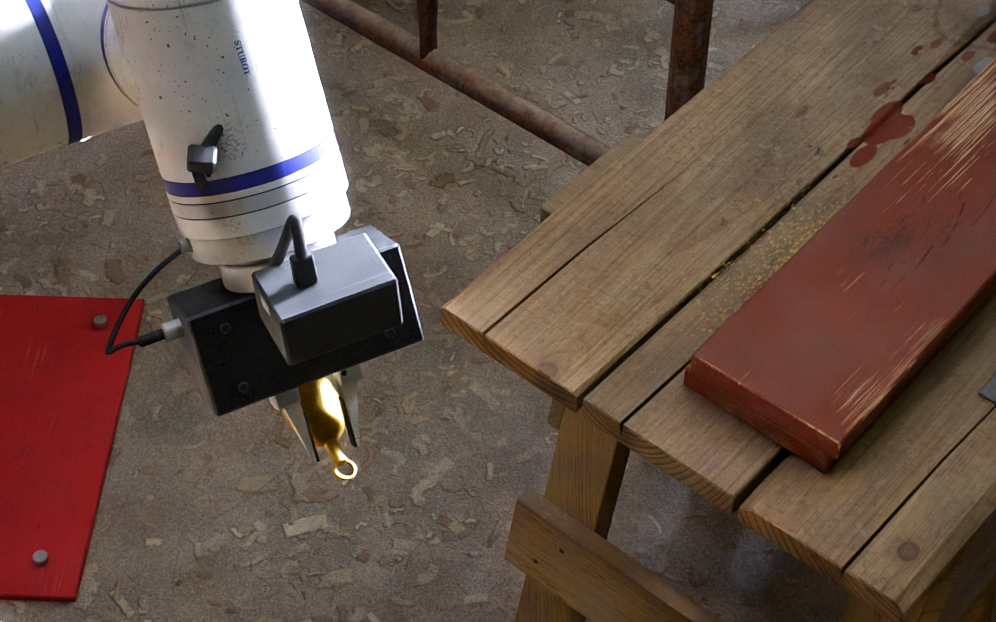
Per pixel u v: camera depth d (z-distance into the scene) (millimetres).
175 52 975
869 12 1959
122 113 1098
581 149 2279
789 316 1600
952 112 1783
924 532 1498
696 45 2037
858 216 1685
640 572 1907
